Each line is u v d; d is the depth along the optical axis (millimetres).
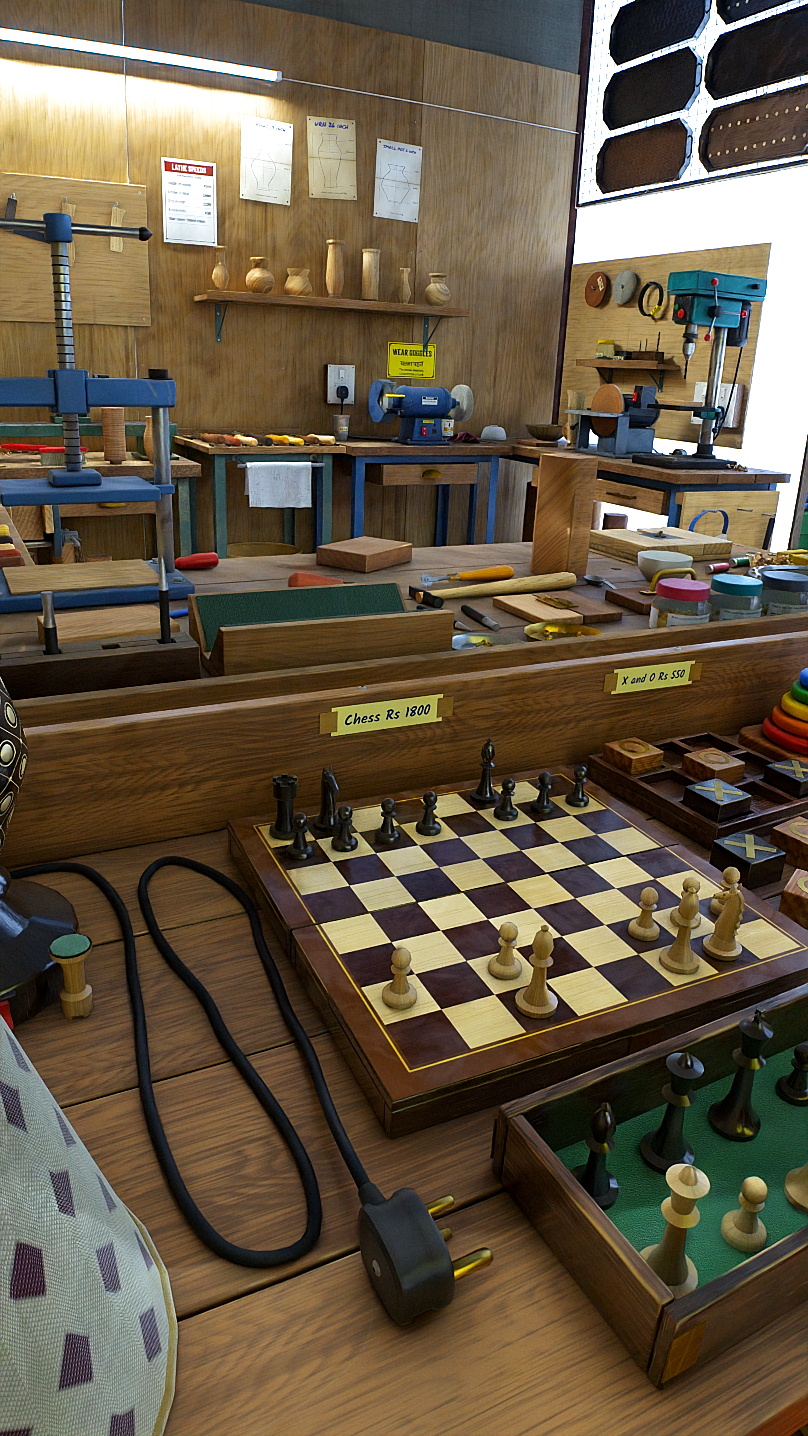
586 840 664
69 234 1040
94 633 922
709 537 1632
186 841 688
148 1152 414
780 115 3072
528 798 727
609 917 571
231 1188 398
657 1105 446
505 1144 399
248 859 623
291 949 548
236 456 3368
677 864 636
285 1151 419
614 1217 385
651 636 1000
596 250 4069
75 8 3049
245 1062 464
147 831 678
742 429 3447
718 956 531
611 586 1310
